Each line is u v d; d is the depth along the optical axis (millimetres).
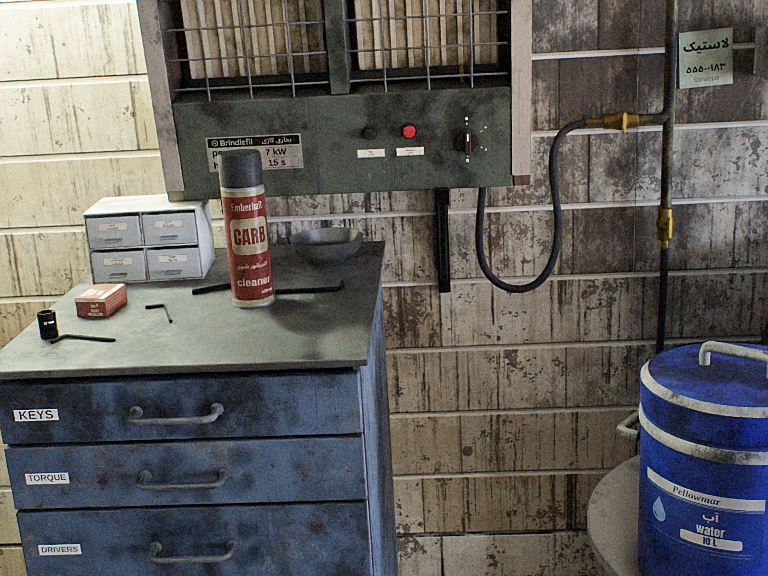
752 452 1322
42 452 1338
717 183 1849
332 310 1460
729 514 1358
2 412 1322
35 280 1962
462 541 2103
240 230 1451
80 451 1336
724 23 1762
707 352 1447
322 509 1348
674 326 1938
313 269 1680
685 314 1930
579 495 2058
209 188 1662
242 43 1658
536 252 1904
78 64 1830
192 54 1661
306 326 1397
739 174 1843
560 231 1824
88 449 1334
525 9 1521
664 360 1488
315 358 1274
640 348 1955
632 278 1912
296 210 1898
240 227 1449
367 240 1910
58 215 1920
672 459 1390
